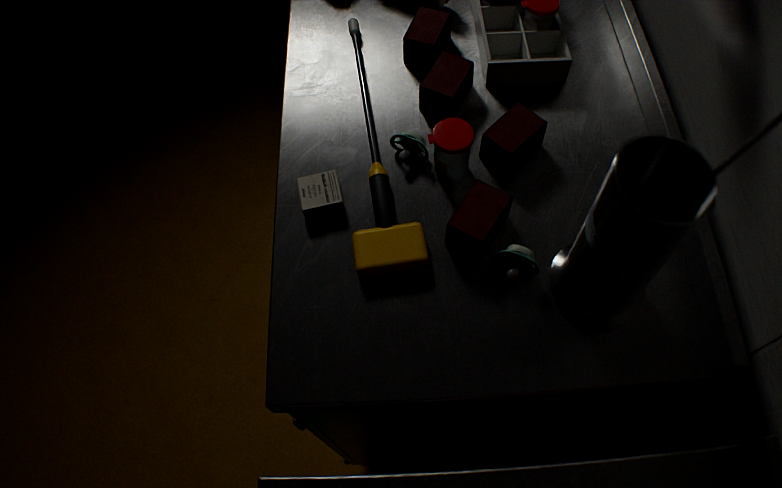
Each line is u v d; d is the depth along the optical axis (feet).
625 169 1.786
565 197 2.458
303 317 2.309
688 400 2.773
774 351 2.023
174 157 6.422
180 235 5.960
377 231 2.358
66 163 6.532
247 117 6.589
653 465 1.886
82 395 5.259
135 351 5.424
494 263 2.349
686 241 2.270
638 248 1.659
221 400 5.156
